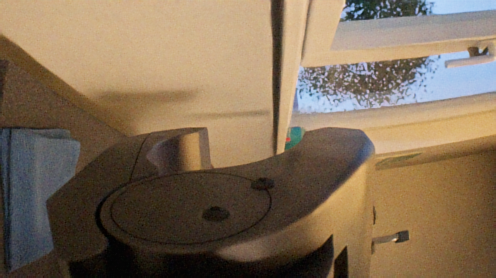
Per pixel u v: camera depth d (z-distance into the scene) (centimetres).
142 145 13.3
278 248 7.5
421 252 216.2
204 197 9.2
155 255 6.9
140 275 7.0
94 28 44.9
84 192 9.4
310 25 68.8
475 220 220.8
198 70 57.7
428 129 161.9
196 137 16.2
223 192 9.5
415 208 230.9
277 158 11.5
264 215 8.1
